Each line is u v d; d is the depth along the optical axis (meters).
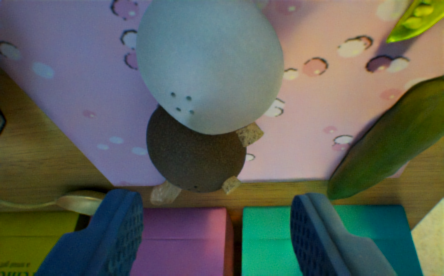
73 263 0.070
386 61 0.188
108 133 0.268
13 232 0.421
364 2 0.159
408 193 0.327
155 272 0.354
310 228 0.090
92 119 0.253
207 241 0.361
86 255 0.073
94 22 0.178
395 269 0.313
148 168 0.315
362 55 0.186
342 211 0.354
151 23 0.133
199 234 0.368
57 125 0.263
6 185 0.370
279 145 0.268
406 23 0.159
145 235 0.380
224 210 0.379
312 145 0.265
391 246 0.325
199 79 0.132
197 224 0.375
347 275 0.070
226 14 0.127
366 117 0.232
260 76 0.136
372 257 0.075
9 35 0.189
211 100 0.137
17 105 0.244
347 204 0.358
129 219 0.094
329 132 0.249
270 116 0.237
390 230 0.334
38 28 0.183
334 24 0.170
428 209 0.356
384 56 0.185
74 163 0.316
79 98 0.233
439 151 0.262
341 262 0.074
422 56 0.184
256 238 0.353
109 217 0.089
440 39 0.174
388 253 0.322
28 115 0.254
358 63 0.191
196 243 0.363
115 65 0.204
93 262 0.072
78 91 0.227
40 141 0.286
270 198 0.356
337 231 0.085
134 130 0.262
